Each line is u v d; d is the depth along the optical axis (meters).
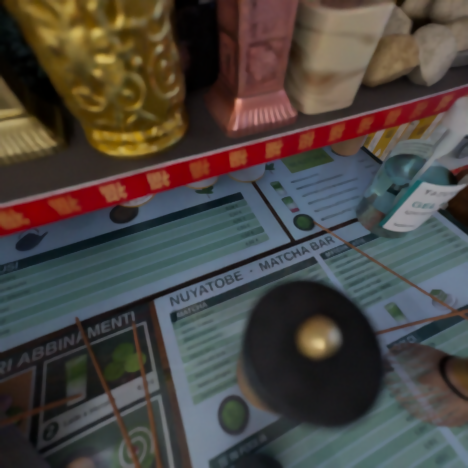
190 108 0.225
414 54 0.220
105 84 0.135
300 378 0.088
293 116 0.205
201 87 0.241
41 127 0.175
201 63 0.224
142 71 0.137
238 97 0.187
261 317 0.101
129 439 0.194
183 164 0.185
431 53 0.228
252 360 0.091
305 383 0.087
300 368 0.090
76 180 0.168
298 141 0.215
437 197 0.239
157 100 0.153
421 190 0.237
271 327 0.098
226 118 0.196
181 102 0.174
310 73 0.193
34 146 0.177
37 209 0.166
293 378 0.088
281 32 0.164
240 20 0.150
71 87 0.139
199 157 0.186
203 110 0.223
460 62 0.265
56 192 0.162
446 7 0.225
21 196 0.159
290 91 0.222
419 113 0.254
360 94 0.242
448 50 0.229
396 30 0.249
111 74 0.132
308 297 0.106
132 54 0.129
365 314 0.101
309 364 0.091
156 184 0.190
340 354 0.093
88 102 0.143
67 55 0.124
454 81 0.255
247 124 0.195
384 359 0.092
